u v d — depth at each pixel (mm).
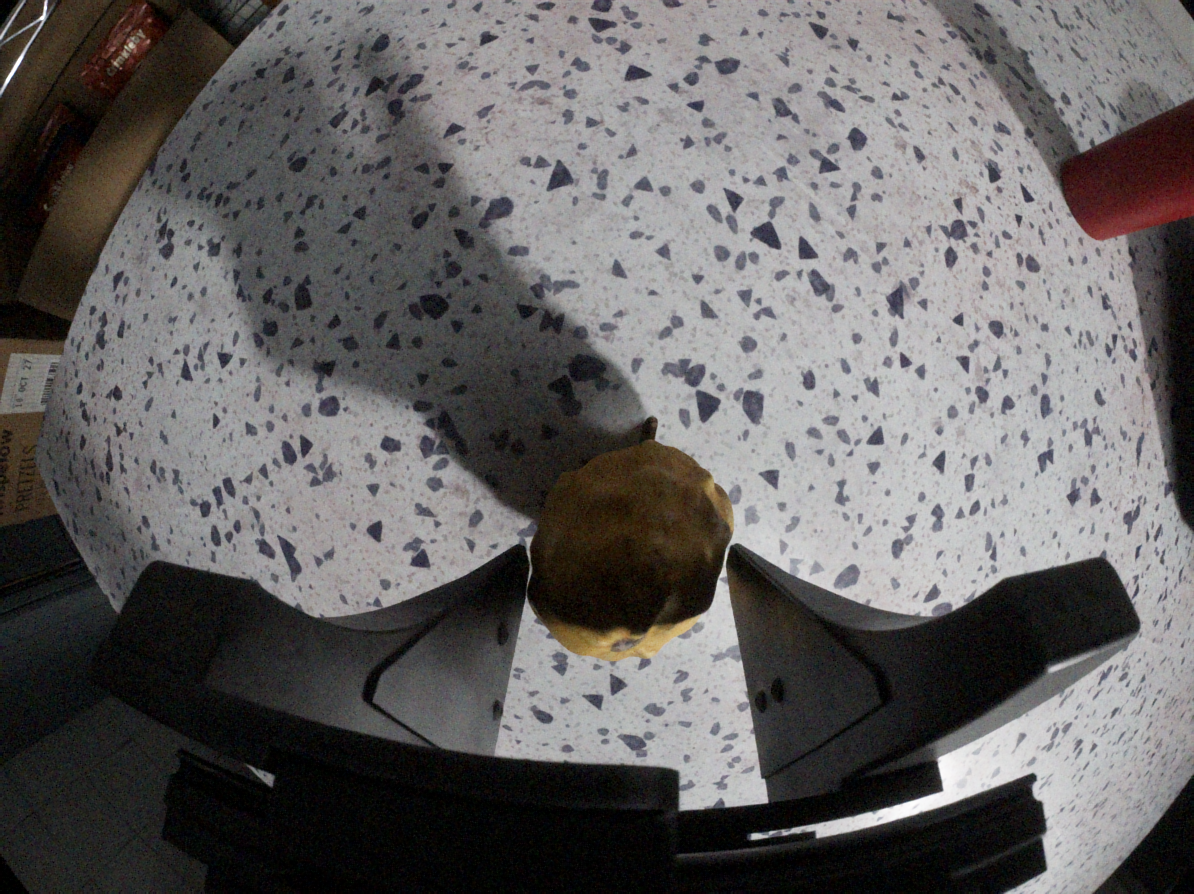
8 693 332
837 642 67
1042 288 173
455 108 176
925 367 180
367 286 185
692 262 180
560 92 175
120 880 376
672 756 199
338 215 182
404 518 192
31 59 169
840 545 188
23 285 250
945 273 176
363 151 179
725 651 193
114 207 305
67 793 424
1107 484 180
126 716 742
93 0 188
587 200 179
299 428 191
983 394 180
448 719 81
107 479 199
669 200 178
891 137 171
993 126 166
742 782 200
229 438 193
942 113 167
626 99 174
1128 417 175
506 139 177
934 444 183
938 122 168
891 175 173
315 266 184
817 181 175
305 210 182
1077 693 192
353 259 184
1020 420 180
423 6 171
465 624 93
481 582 107
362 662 56
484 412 188
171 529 199
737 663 194
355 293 185
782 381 183
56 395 197
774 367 182
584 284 182
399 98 176
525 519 191
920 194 173
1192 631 185
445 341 186
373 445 190
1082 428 178
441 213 181
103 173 269
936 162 170
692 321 182
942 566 187
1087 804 202
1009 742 195
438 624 80
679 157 176
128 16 242
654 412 186
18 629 352
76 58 228
